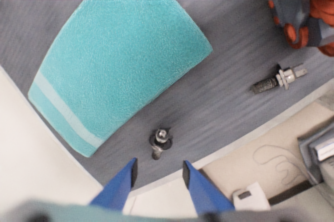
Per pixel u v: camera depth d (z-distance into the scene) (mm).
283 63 233
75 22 232
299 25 168
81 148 331
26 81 318
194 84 270
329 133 888
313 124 1056
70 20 231
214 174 1351
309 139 962
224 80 260
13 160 338
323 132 919
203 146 311
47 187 378
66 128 316
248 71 248
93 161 372
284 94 251
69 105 292
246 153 1232
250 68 246
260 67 243
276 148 1178
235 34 230
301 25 168
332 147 888
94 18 225
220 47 242
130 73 254
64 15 251
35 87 292
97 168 379
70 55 255
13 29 273
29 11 255
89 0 216
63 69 267
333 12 133
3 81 406
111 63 253
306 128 1077
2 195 286
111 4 215
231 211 61
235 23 224
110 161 362
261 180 1315
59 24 259
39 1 245
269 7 205
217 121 288
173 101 286
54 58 260
